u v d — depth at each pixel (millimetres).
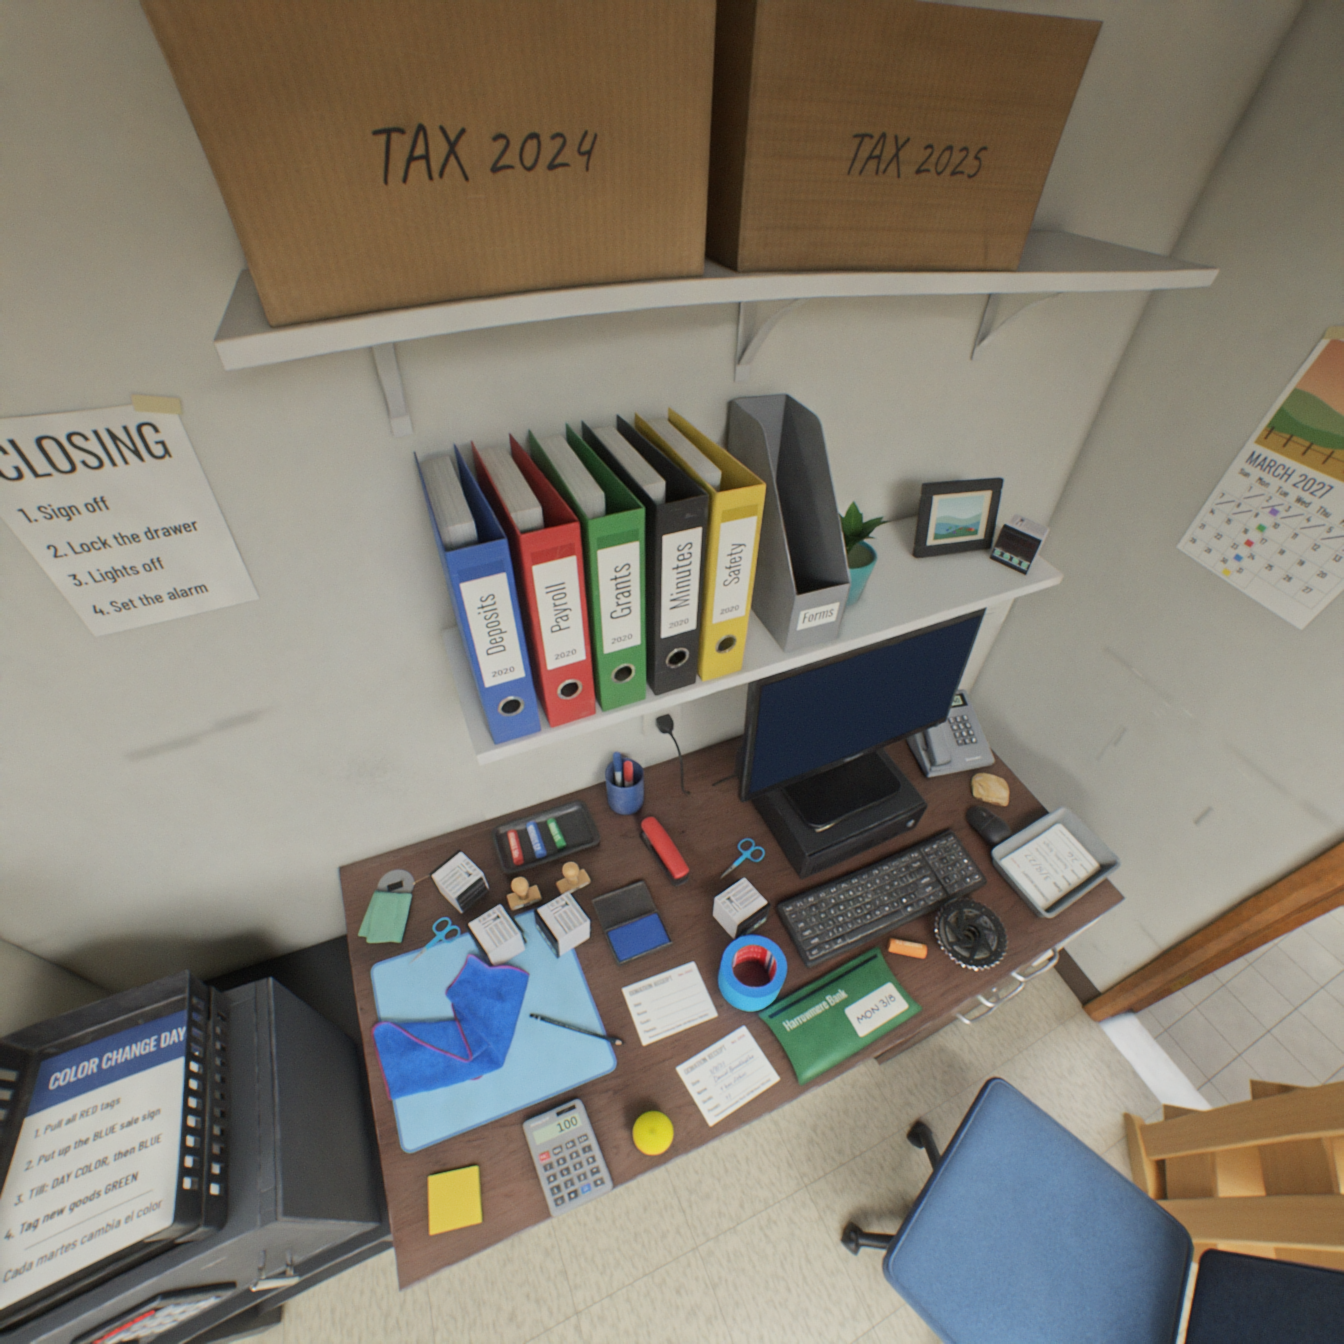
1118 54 787
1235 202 965
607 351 807
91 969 1169
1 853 909
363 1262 1336
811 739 1149
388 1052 1023
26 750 817
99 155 496
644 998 1115
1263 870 1214
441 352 723
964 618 1125
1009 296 992
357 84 361
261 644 875
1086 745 1576
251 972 1365
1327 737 1054
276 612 854
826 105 477
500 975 1121
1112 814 1547
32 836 912
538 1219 870
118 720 849
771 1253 1373
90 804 919
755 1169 1499
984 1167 1136
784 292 568
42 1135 767
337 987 1357
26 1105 790
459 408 779
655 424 867
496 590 678
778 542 899
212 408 654
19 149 478
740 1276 1342
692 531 734
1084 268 705
